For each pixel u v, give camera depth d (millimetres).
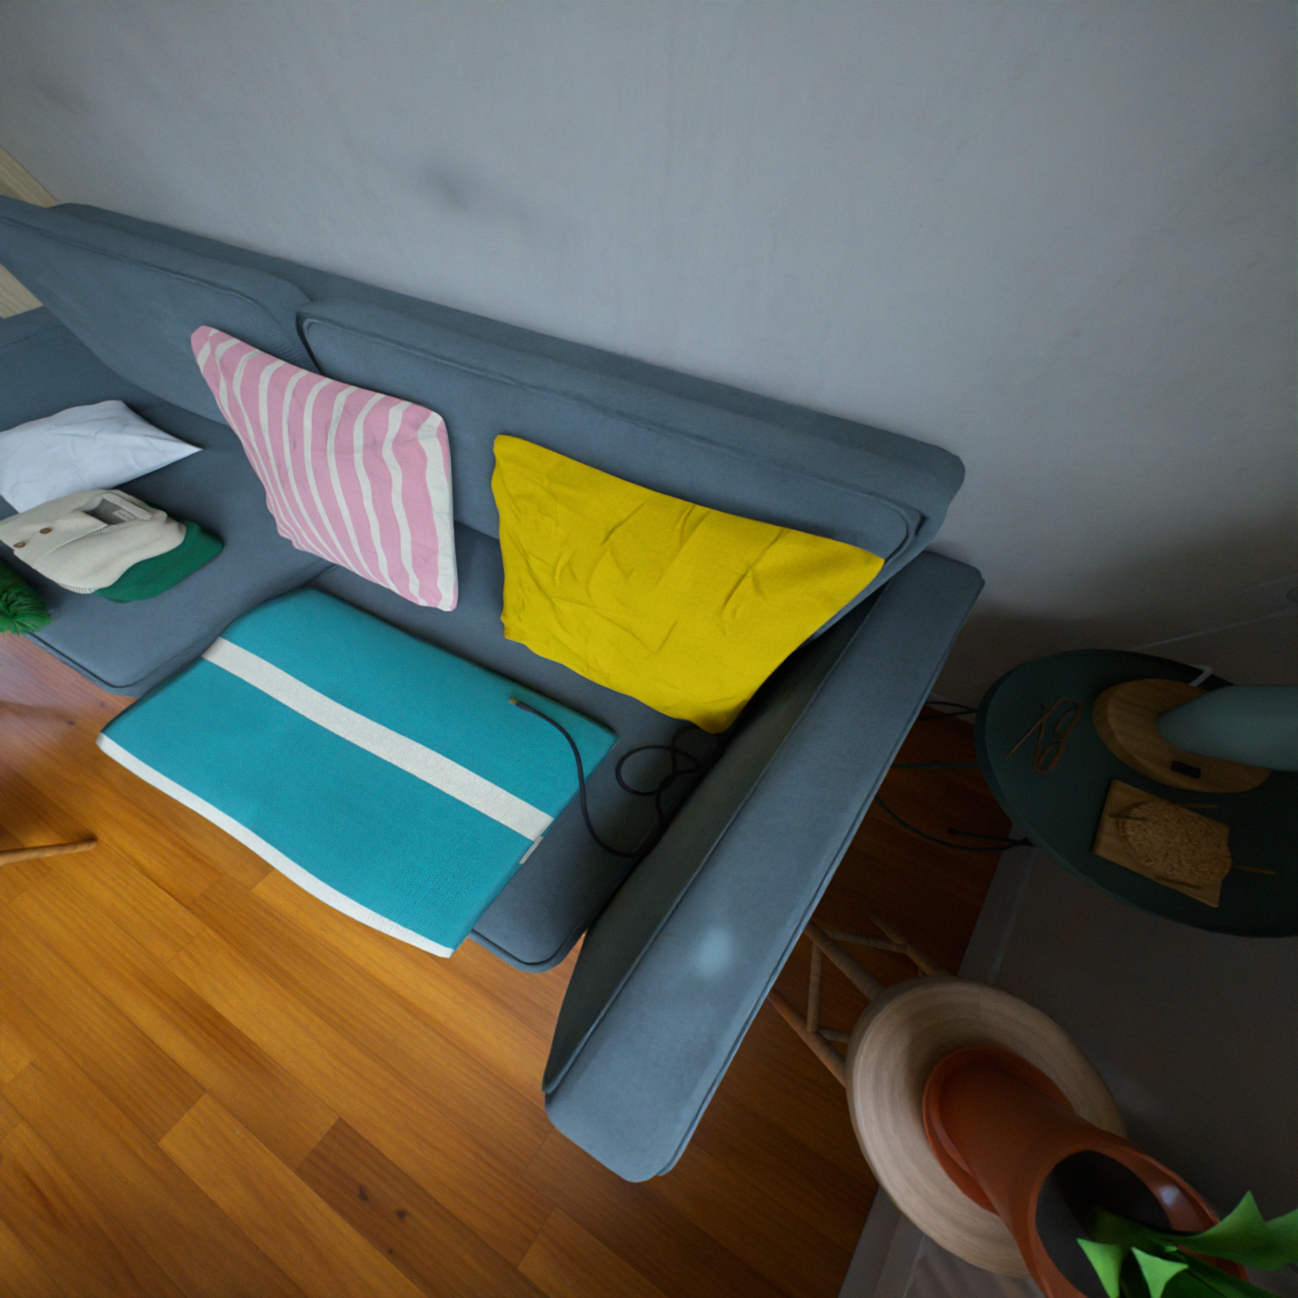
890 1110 436
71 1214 662
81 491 719
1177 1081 502
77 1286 628
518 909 512
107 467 806
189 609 721
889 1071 451
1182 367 341
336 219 590
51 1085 732
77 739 1022
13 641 1151
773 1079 737
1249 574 455
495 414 450
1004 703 539
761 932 360
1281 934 410
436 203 504
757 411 460
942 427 466
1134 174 273
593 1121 307
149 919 847
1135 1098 521
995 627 712
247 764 554
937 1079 444
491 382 446
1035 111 270
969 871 890
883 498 352
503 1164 688
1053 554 541
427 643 651
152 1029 767
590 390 408
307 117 484
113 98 582
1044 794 486
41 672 1106
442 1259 641
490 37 355
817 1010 644
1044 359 375
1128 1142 342
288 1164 687
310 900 863
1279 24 216
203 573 756
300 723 583
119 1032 765
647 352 552
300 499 579
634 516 387
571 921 517
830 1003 786
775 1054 752
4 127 740
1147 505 441
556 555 449
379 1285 629
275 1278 632
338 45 409
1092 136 268
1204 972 544
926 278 364
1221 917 429
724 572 375
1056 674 558
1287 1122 426
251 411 522
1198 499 416
